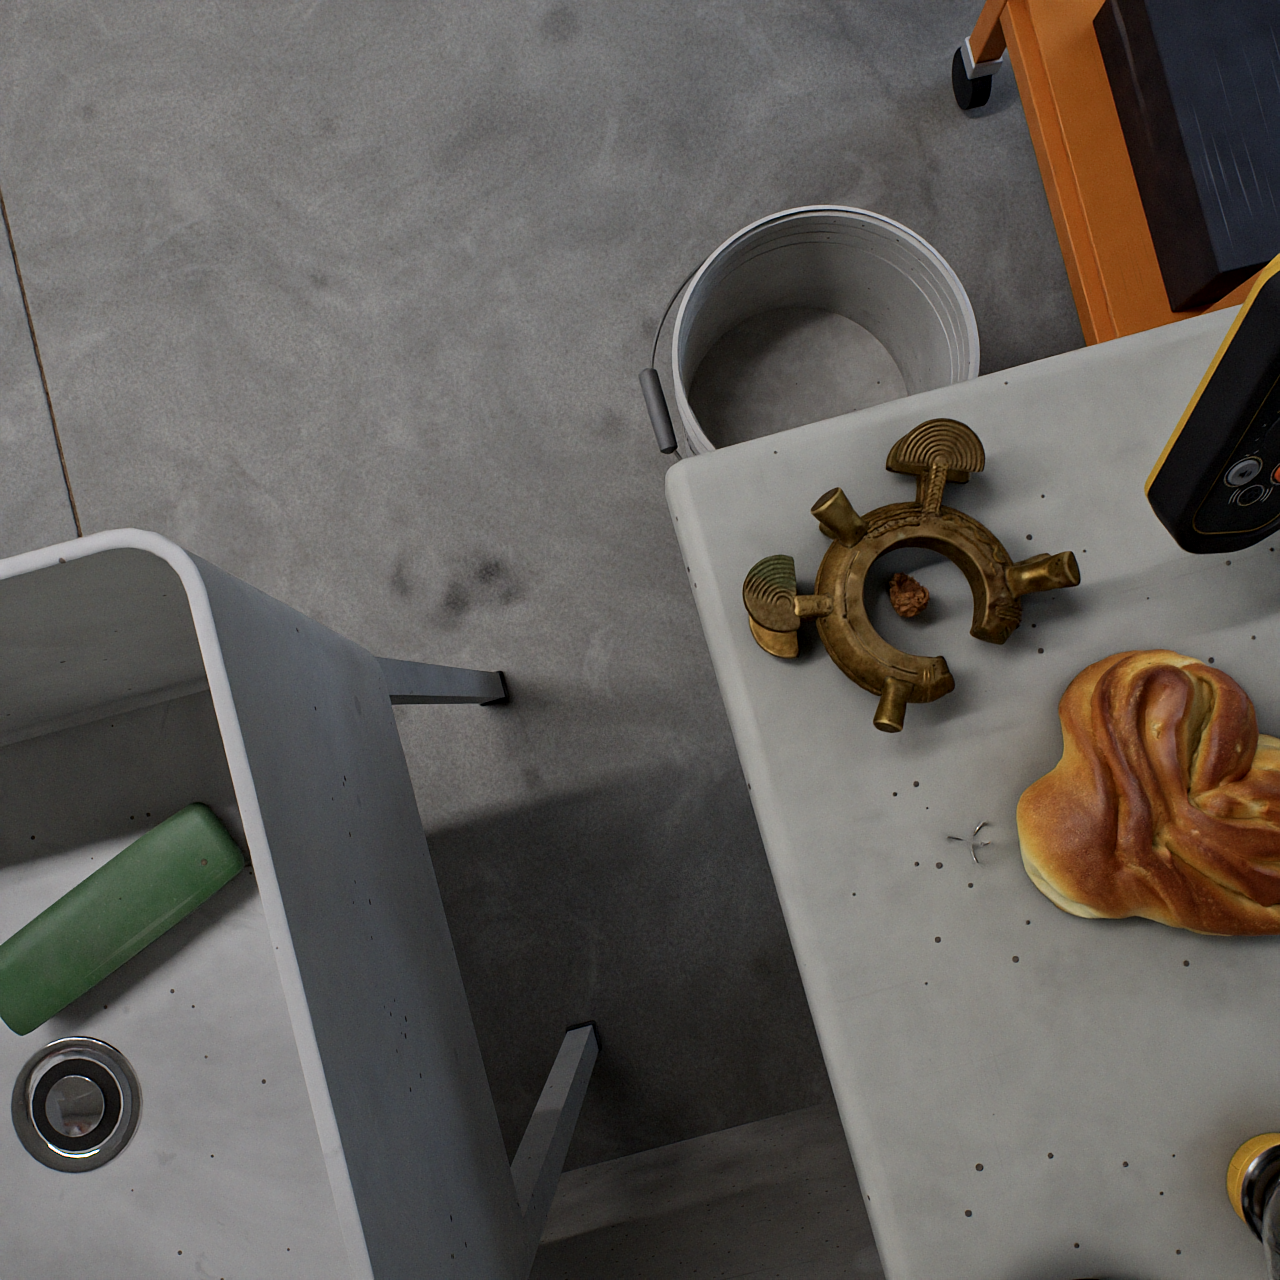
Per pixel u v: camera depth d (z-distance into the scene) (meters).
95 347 1.371
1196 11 1.019
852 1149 0.564
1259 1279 0.541
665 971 1.288
